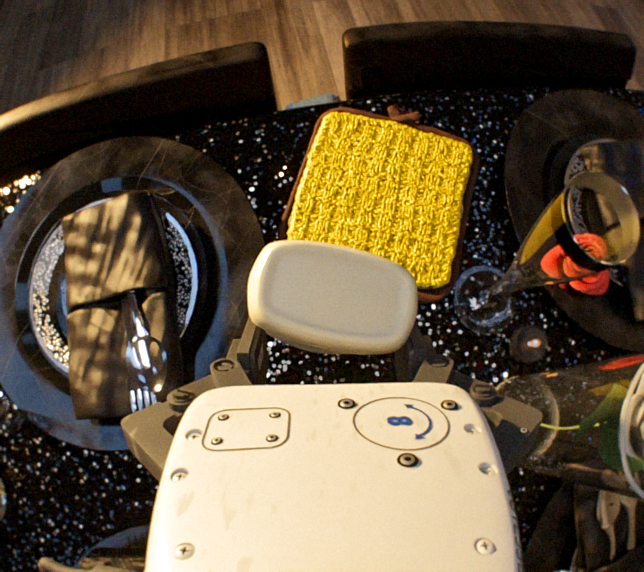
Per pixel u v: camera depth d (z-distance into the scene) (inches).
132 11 59.12
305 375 16.71
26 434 16.36
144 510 15.61
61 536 15.27
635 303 15.52
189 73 18.48
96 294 16.16
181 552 3.50
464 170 18.14
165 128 20.61
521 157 17.86
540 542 14.06
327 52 55.15
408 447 4.74
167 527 3.84
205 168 18.03
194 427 5.34
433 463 4.48
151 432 6.13
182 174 18.12
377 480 4.25
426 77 19.99
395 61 19.27
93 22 59.13
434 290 17.13
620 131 18.49
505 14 57.08
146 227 16.62
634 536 12.95
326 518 3.80
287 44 55.71
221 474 4.47
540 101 18.49
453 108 19.29
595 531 13.17
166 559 3.47
